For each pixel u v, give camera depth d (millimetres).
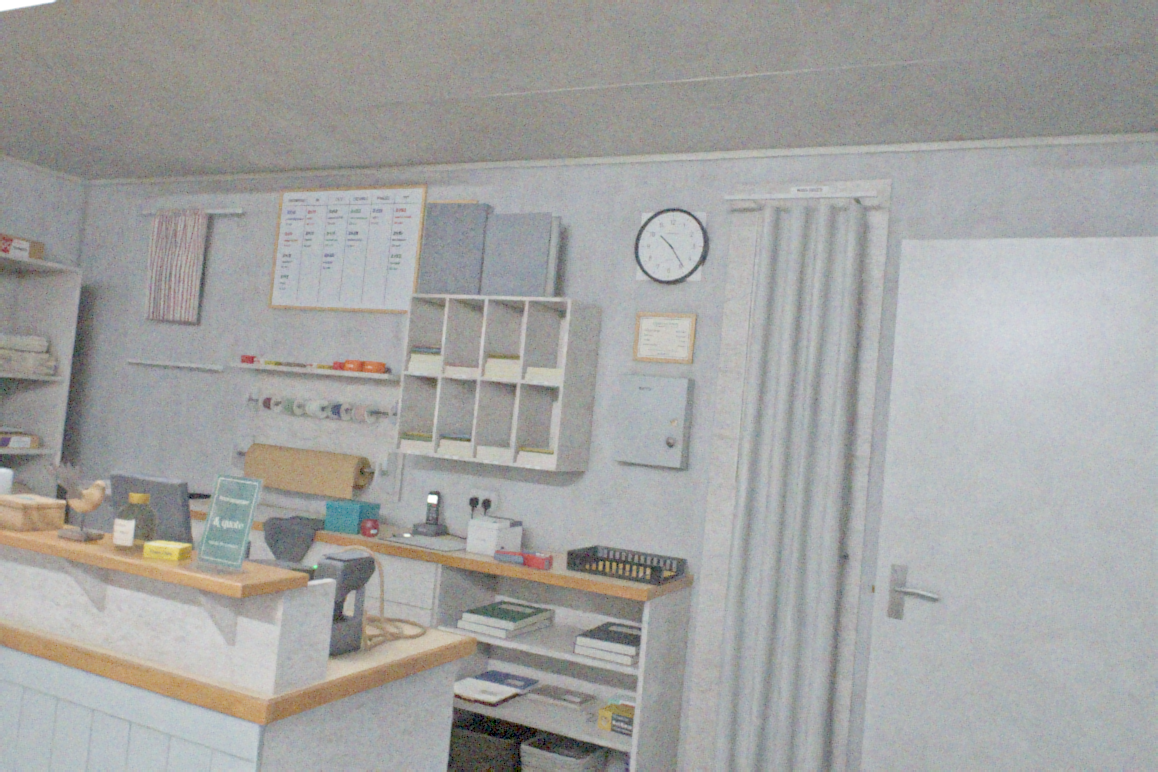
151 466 4546
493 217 3542
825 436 3023
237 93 3245
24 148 4347
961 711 2551
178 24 2671
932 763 2575
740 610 3048
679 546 3344
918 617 2624
